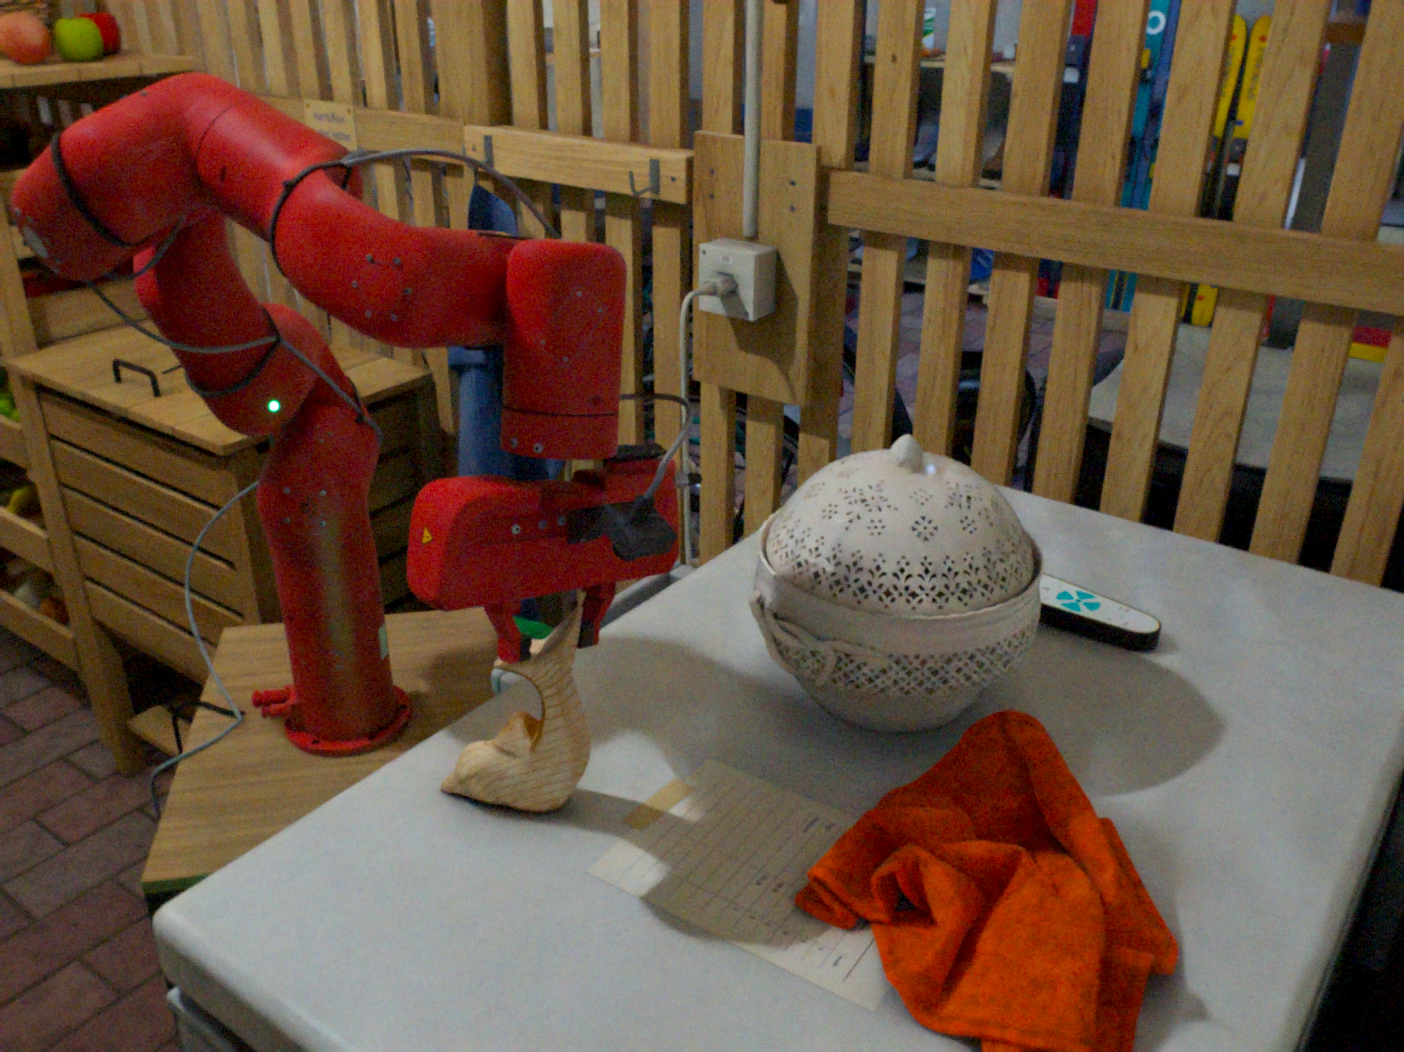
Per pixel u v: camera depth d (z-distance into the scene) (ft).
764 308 5.050
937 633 2.867
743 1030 2.308
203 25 6.956
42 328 6.800
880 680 2.920
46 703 8.168
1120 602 3.627
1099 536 4.158
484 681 4.385
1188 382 5.728
